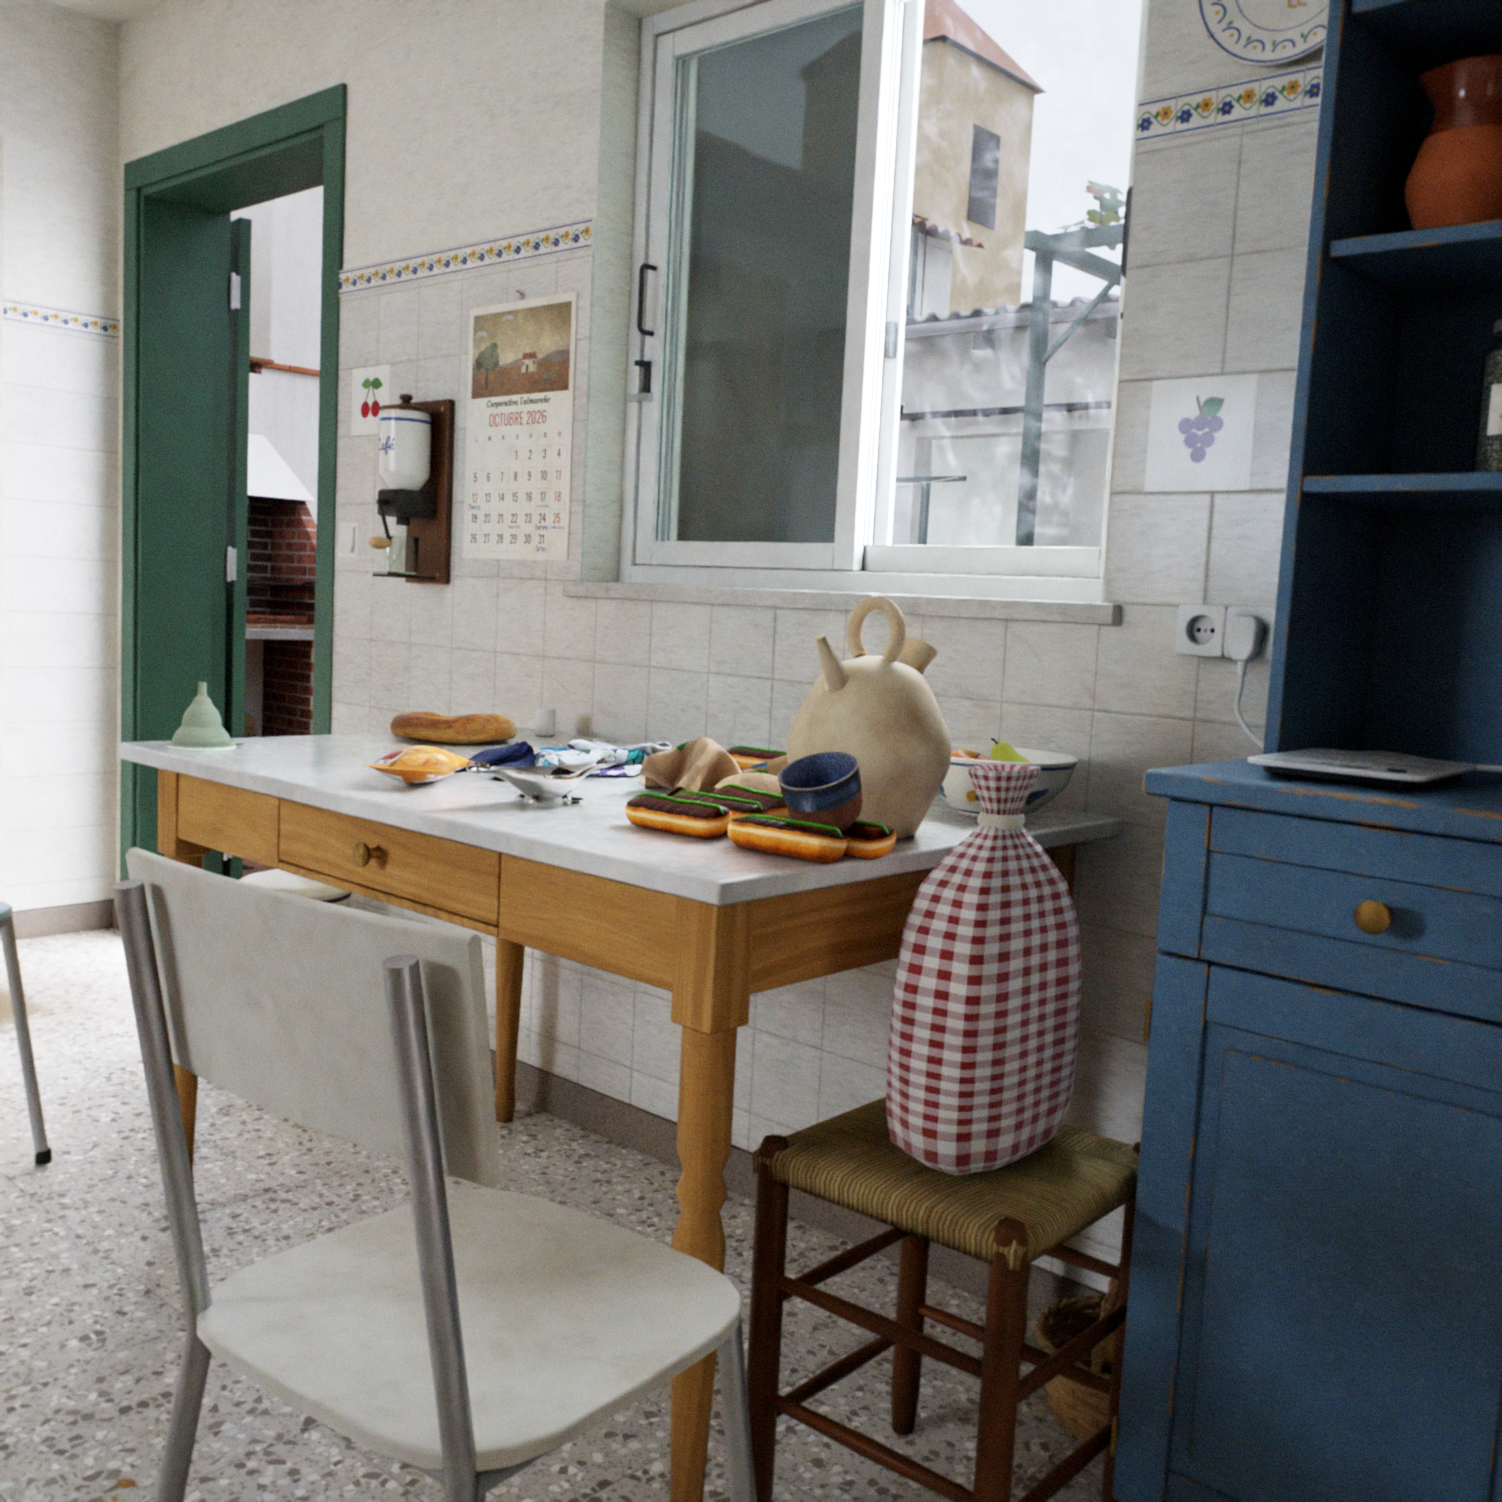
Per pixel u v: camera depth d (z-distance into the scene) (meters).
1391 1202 1.317
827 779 1.585
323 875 1.946
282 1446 1.713
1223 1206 1.427
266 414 8.123
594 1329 1.124
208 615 4.127
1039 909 1.491
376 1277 1.190
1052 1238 1.396
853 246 2.389
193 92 3.660
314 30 3.274
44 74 3.792
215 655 4.168
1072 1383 1.794
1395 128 1.611
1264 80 1.808
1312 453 1.537
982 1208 1.405
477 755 2.144
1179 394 1.904
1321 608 1.601
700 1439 1.524
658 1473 1.698
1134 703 1.967
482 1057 0.886
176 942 1.051
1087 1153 1.567
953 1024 1.433
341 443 3.257
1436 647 1.677
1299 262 1.791
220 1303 1.135
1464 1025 1.267
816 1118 2.385
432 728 2.417
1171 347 1.909
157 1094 1.075
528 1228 1.296
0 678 3.860
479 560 2.933
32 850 3.974
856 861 1.533
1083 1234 2.055
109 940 4.009
